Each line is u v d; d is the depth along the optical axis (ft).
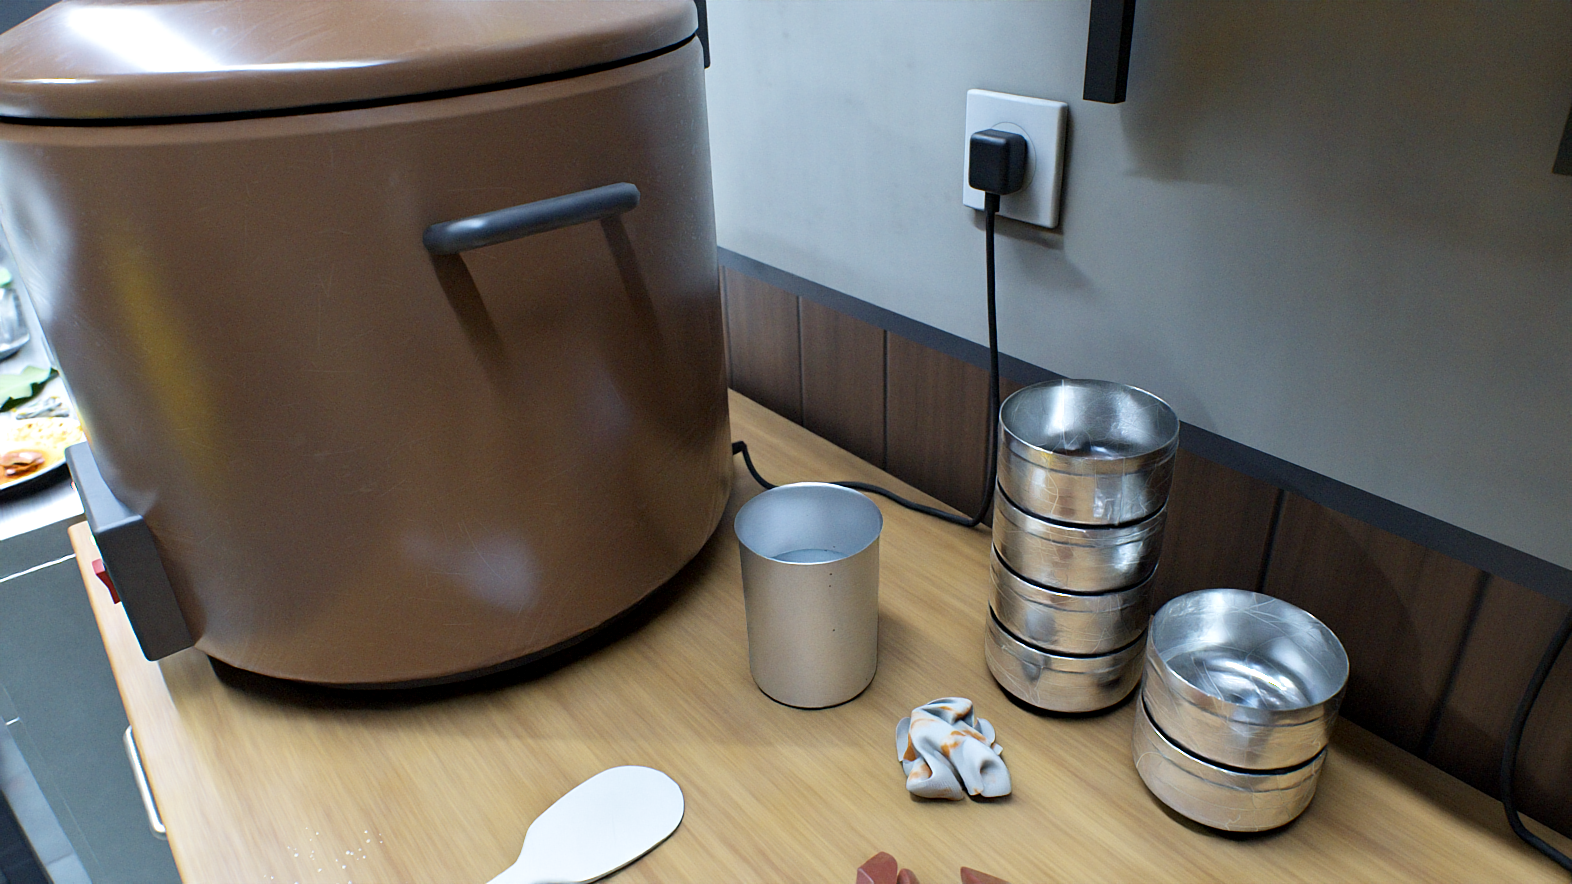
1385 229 1.788
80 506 3.096
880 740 2.127
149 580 2.129
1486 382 1.739
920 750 1.968
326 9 1.697
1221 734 1.746
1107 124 2.157
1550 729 1.838
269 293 1.729
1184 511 2.329
